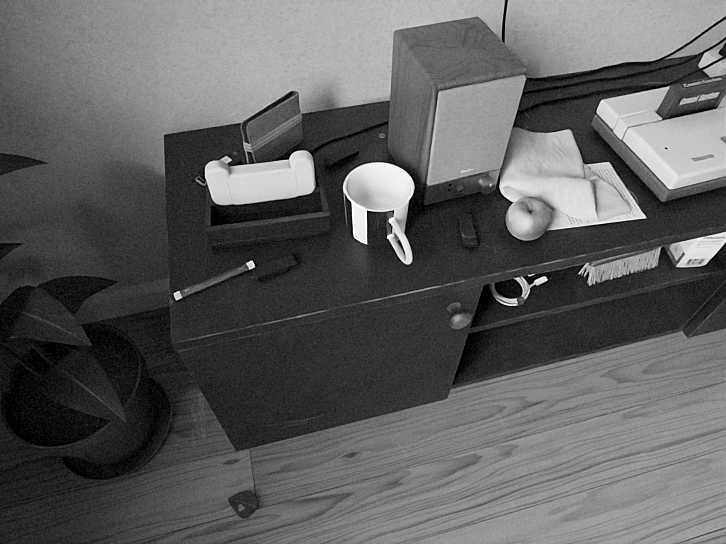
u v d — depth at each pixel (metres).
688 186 0.782
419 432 1.105
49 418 0.903
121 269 1.172
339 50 0.896
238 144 0.879
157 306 1.283
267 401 0.844
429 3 0.871
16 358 0.851
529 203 0.706
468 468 1.060
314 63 0.903
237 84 0.896
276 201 0.752
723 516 1.006
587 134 0.901
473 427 1.112
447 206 0.793
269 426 0.923
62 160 0.923
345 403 0.930
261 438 0.956
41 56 0.779
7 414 0.903
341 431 1.106
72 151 0.914
